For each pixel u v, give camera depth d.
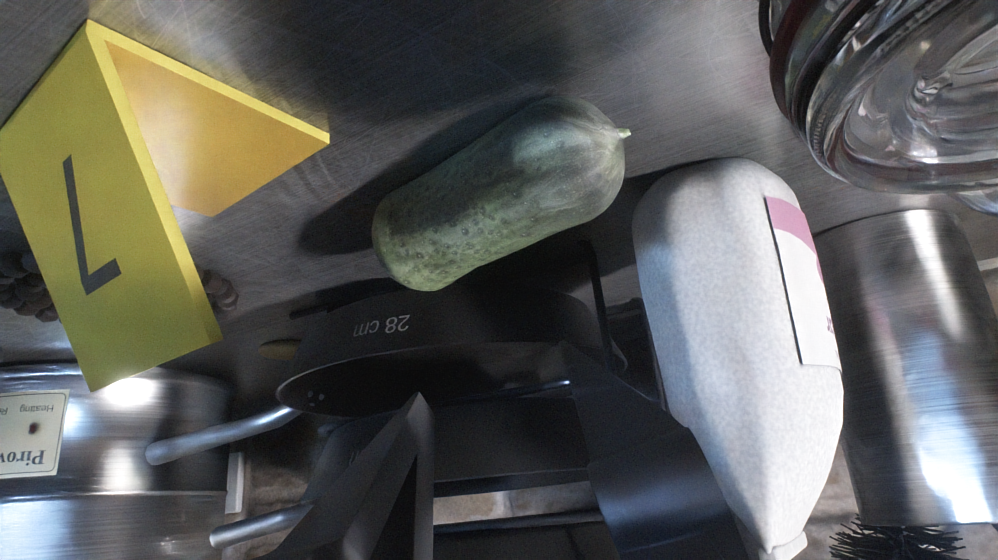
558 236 0.405
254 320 0.528
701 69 0.254
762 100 0.278
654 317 0.313
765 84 0.267
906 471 0.365
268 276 0.436
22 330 0.510
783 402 0.268
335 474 0.401
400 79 0.247
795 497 0.264
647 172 0.333
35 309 0.431
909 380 0.373
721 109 0.282
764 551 0.256
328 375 0.564
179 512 0.608
